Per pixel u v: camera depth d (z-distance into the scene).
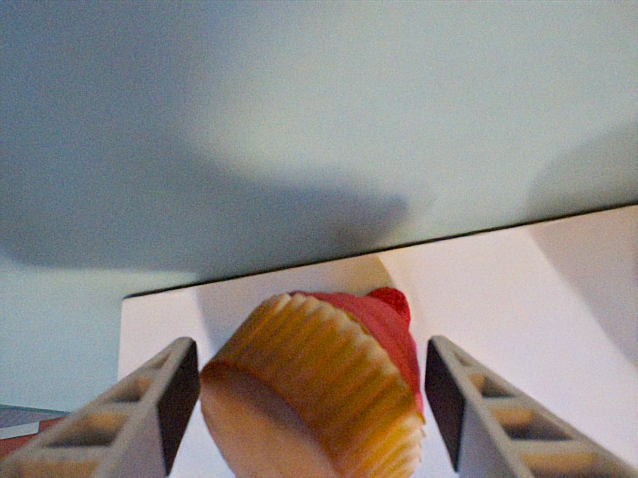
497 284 0.173
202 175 0.124
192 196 0.133
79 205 0.128
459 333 0.167
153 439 0.088
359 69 0.098
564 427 0.082
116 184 0.122
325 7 0.083
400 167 0.135
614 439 0.146
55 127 0.100
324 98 0.104
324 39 0.090
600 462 0.075
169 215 0.140
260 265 0.186
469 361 0.106
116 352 0.271
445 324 0.169
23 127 0.099
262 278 0.186
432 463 0.149
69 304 0.193
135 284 0.184
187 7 0.079
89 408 0.087
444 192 0.154
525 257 0.177
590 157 0.147
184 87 0.095
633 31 0.100
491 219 0.179
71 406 0.409
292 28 0.086
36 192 0.120
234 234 0.158
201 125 0.106
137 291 0.191
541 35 0.097
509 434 0.090
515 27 0.094
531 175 0.152
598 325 0.162
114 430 0.087
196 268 0.179
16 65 0.084
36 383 0.311
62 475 0.074
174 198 0.132
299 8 0.083
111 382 0.344
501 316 0.168
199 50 0.088
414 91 0.107
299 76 0.097
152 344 0.179
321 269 0.185
